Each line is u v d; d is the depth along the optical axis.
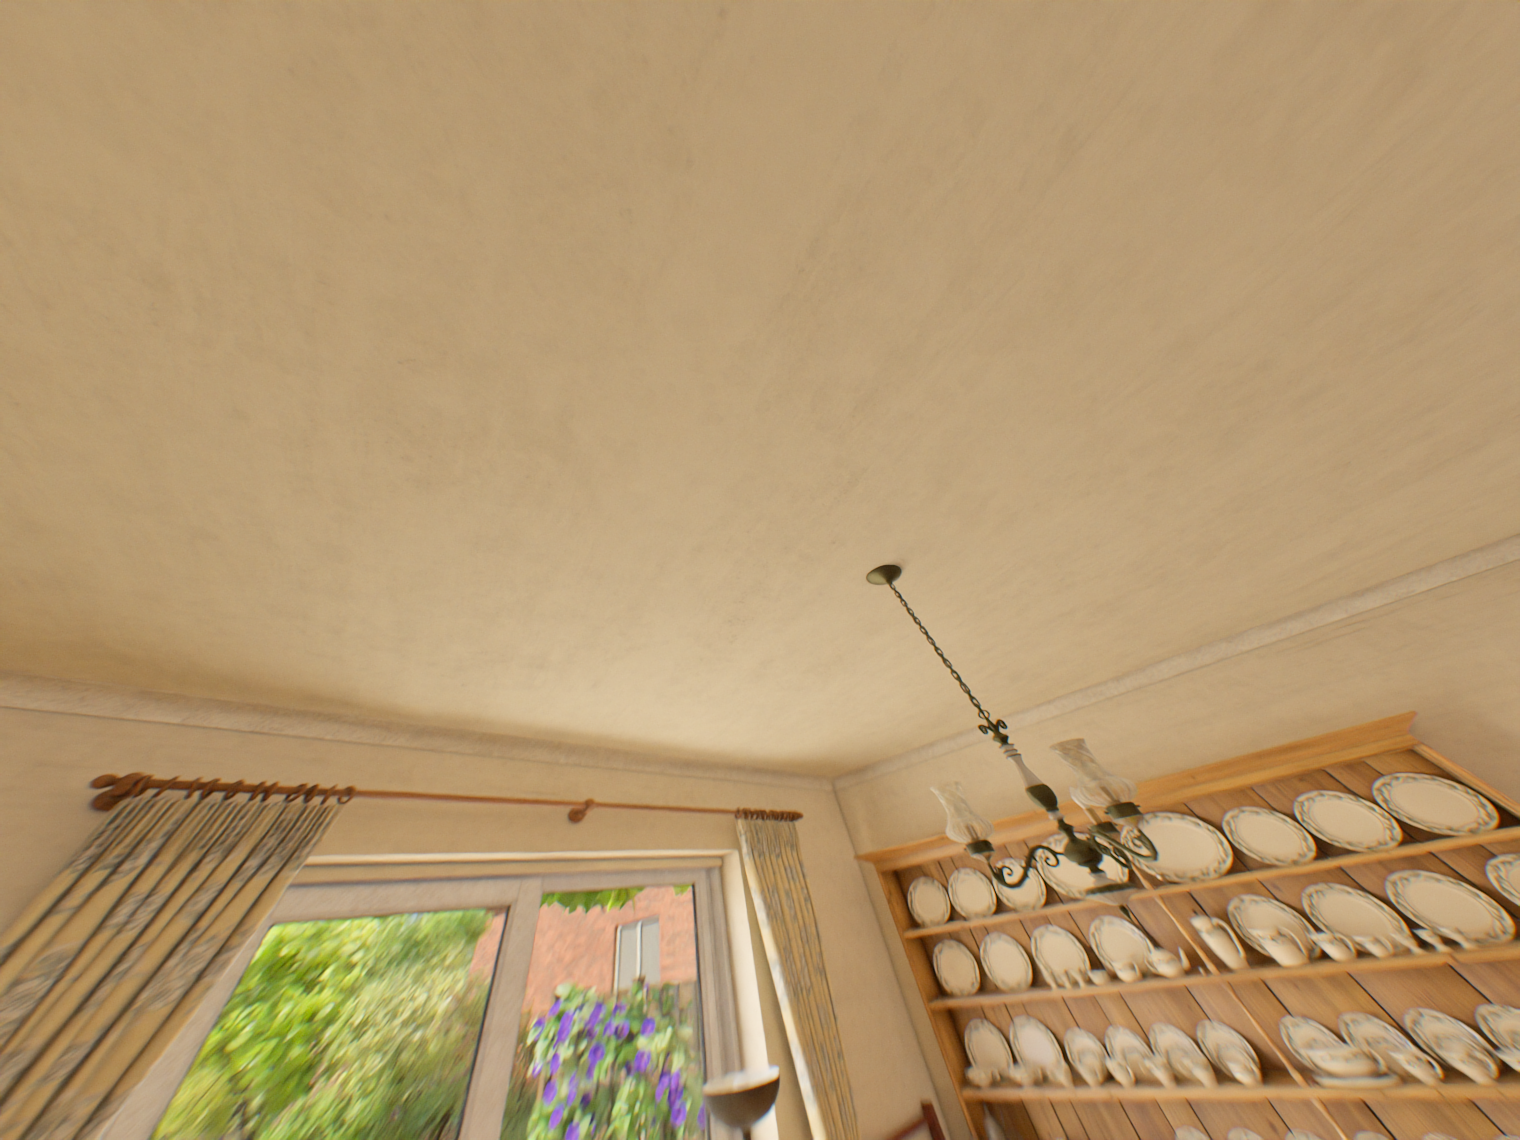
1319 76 0.707
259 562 1.142
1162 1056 1.797
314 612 1.307
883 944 2.706
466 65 0.581
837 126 0.673
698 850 2.388
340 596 1.272
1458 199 0.876
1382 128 0.770
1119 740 2.538
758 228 0.756
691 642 1.714
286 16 0.534
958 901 2.544
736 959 2.202
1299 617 2.312
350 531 1.108
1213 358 1.074
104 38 0.528
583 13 0.562
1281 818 1.978
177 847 1.261
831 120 0.668
